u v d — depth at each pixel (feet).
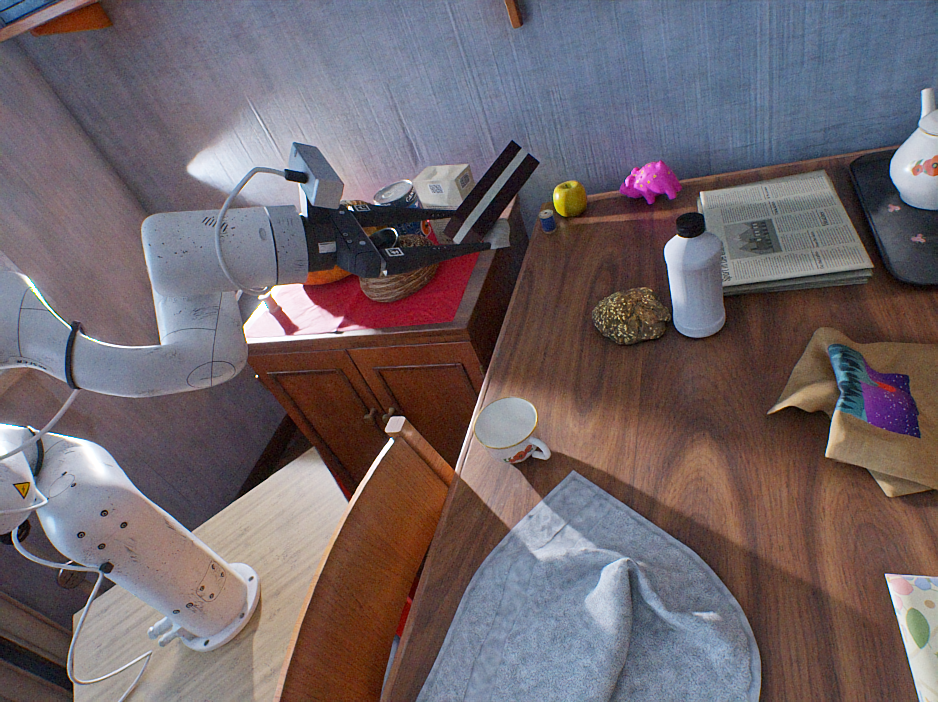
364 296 3.798
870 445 1.962
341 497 3.050
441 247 1.920
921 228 2.761
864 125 3.382
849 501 1.956
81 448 2.370
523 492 2.407
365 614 2.203
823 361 2.364
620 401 2.595
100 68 4.475
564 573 2.025
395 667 2.043
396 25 3.674
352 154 4.427
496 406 2.581
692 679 1.716
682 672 1.737
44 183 4.639
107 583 4.920
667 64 3.427
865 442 1.971
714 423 2.352
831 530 1.907
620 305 2.866
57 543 2.078
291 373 3.982
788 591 1.816
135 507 2.219
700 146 3.710
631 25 3.334
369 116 4.167
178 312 1.748
